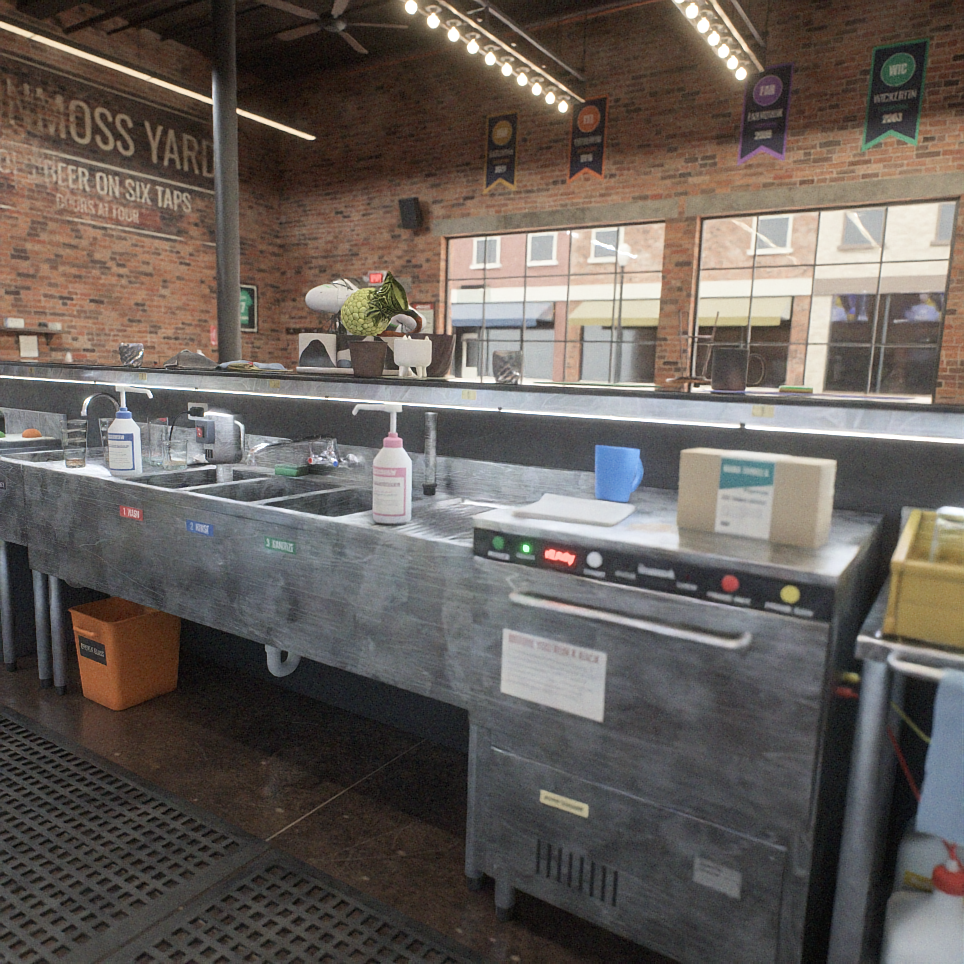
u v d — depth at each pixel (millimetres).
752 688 1142
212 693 2562
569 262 10320
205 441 2285
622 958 1463
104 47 10184
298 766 2118
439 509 1926
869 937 1421
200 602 1965
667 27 9133
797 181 8558
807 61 8366
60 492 2273
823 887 1365
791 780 1126
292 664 2411
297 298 12951
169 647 2523
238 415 2336
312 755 2180
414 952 1461
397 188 11557
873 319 8430
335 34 10607
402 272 11688
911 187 7971
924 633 1035
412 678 1601
